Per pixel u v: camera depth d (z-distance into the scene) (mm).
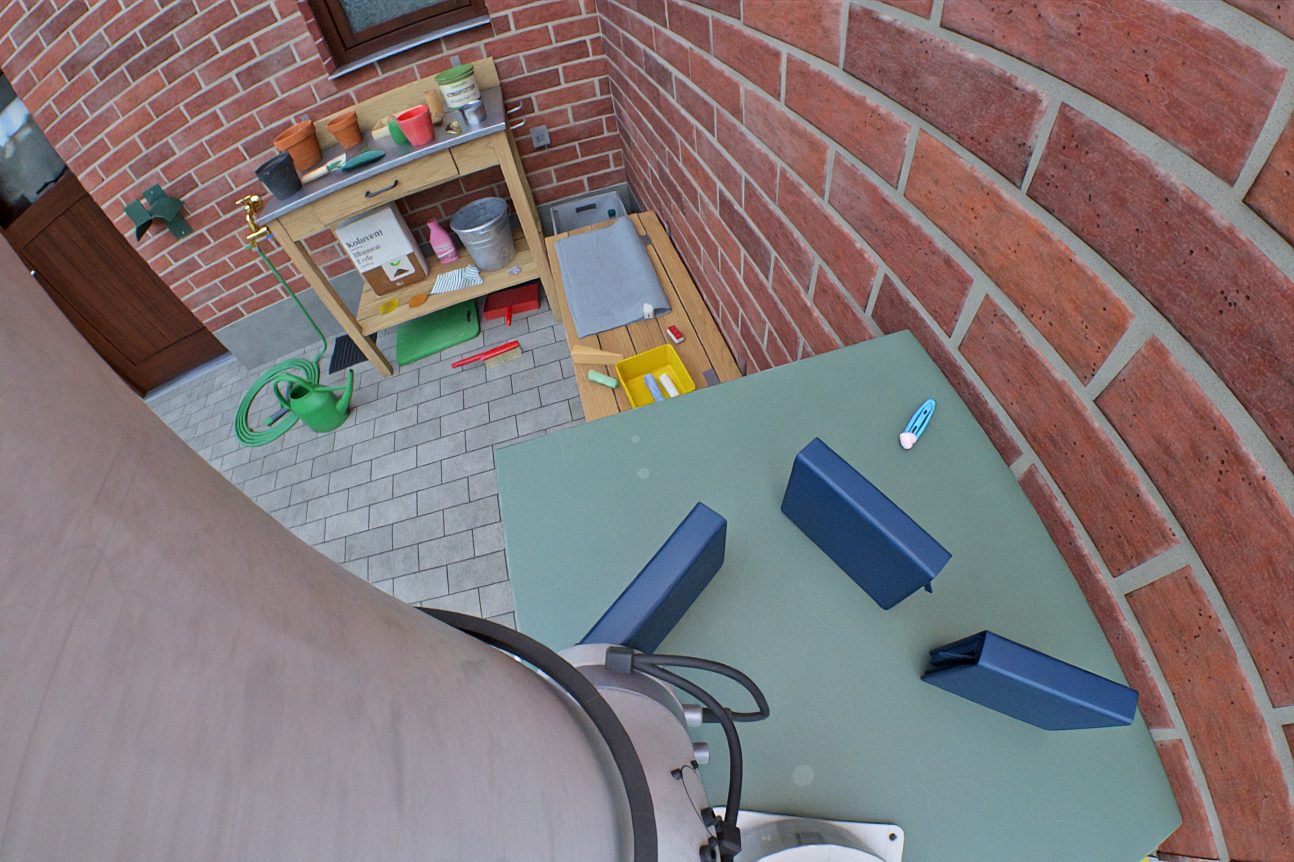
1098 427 258
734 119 708
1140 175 176
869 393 420
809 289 668
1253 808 117
